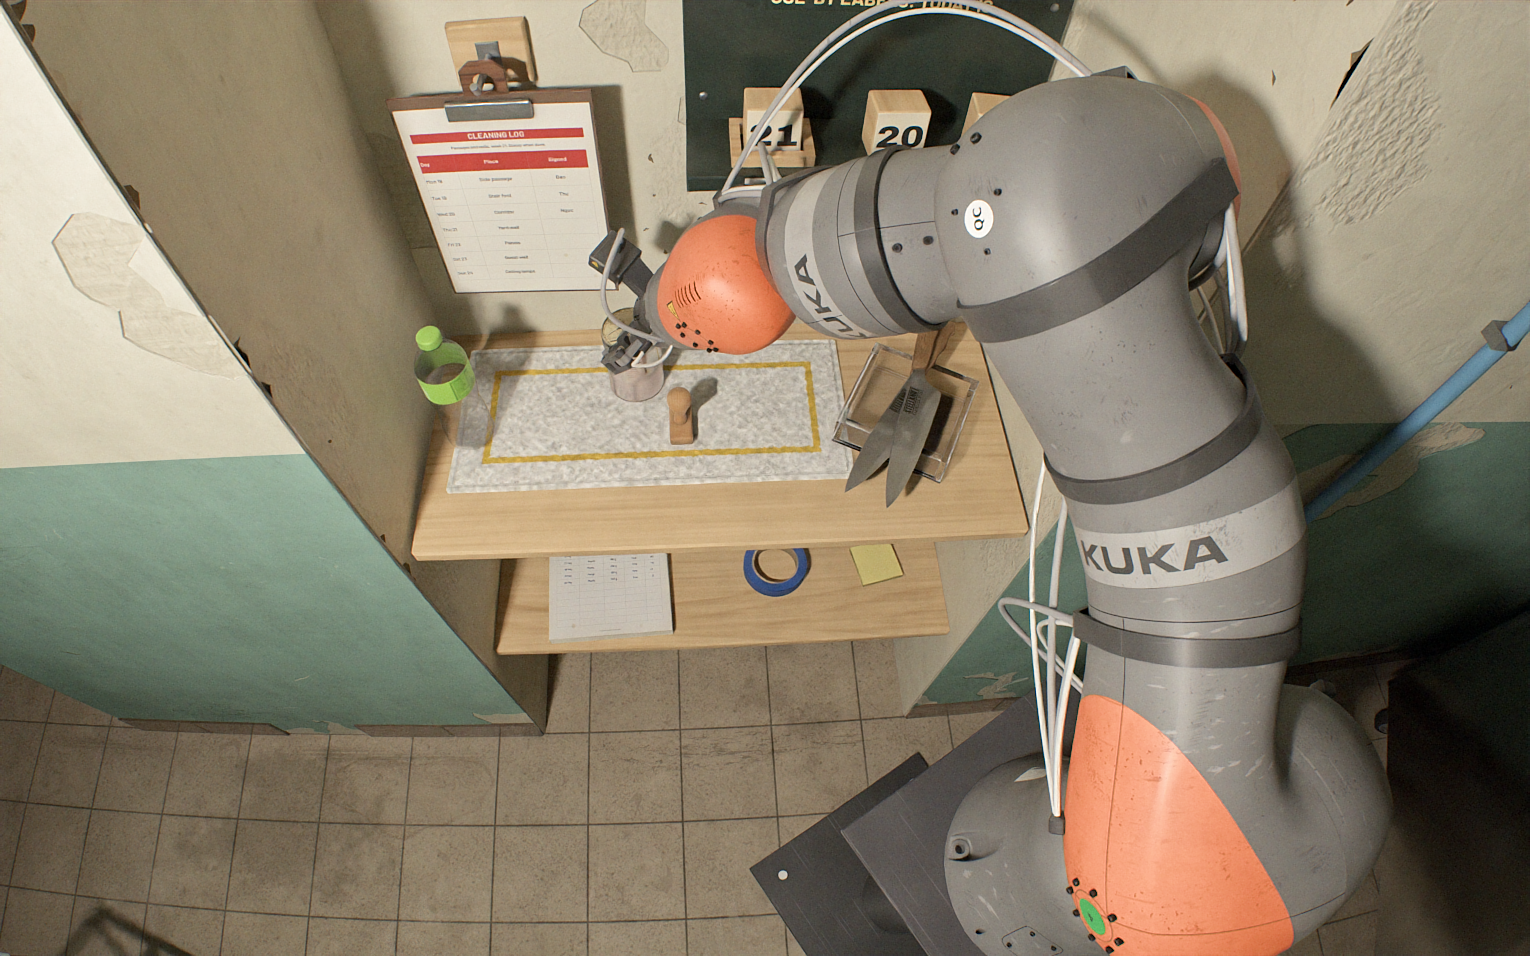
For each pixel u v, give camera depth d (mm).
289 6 634
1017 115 365
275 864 1506
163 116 473
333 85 740
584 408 1069
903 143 801
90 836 1486
